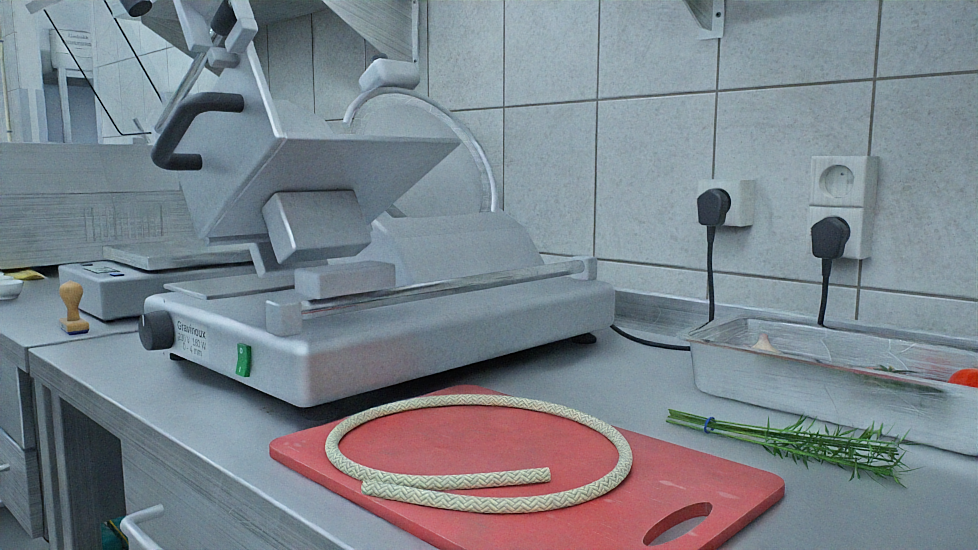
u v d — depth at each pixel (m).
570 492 0.514
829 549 0.479
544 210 1.242
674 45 1.042
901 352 0.786
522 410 0.718
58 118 3.979
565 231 1.215
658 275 1.099
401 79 1.103
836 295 0.922
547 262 1.249
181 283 0.989
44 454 1.079
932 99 0.826
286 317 0.704
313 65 1.679
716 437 0.677
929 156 0.834
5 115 3.578
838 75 0.893
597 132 1.149
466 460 0.596
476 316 0.844
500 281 0.924
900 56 0.844
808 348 0.854
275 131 0.658
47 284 1.546
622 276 1.145
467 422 0.684
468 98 1.341
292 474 0.596
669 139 1.063
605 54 1.124
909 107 0.843
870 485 0.575
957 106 0.810
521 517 0.500
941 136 0.824
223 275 1.286
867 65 0.869
